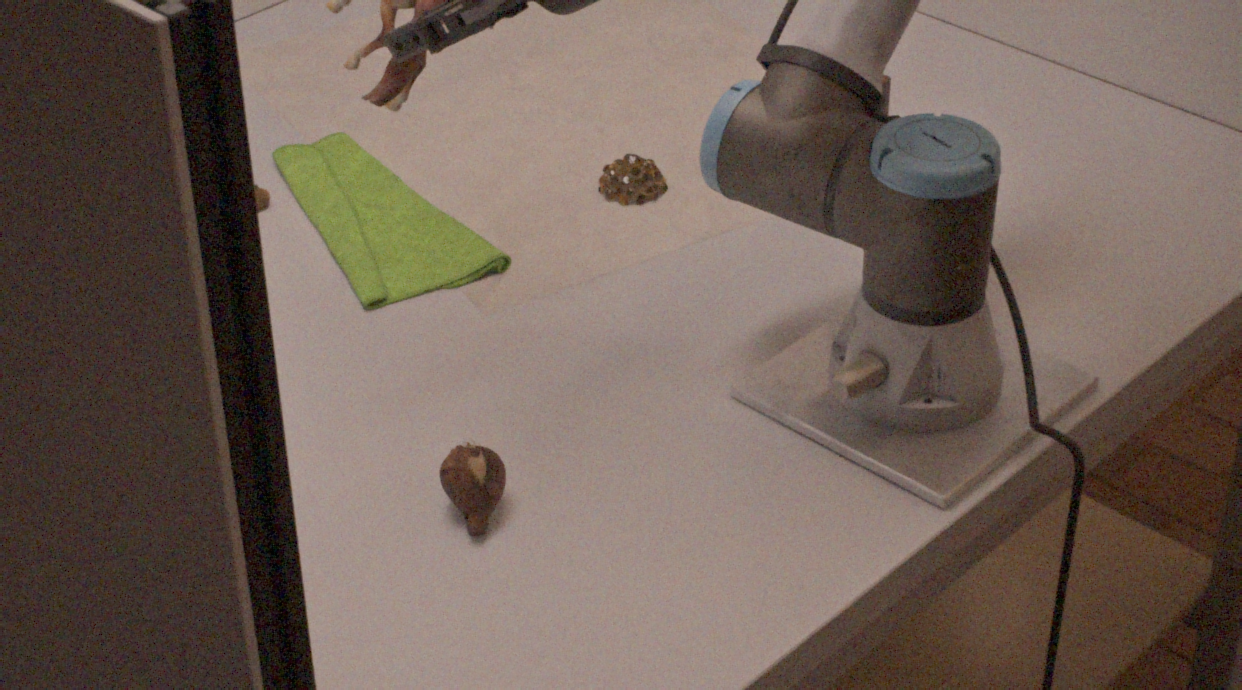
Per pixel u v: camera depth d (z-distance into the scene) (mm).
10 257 940
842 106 1500
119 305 883
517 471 1494
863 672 1990
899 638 2028
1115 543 2142
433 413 1551
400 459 1506
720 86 1969
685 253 1730
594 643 1347
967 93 1955
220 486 890
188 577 953
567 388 1576
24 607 1119
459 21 1390
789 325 1643
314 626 1362
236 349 861
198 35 790
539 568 1408
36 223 906
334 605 1379
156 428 910
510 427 1537
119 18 780
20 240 925
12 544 1092
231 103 806
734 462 1501
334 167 1833
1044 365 1577
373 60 2018
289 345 1625
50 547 1056
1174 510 2552
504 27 2074
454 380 1586
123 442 940
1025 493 1518
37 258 920
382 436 1529
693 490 1475
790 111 1497
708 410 1552
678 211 1784
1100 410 1560
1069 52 1988
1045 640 2024
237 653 951
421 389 1576
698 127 1905
